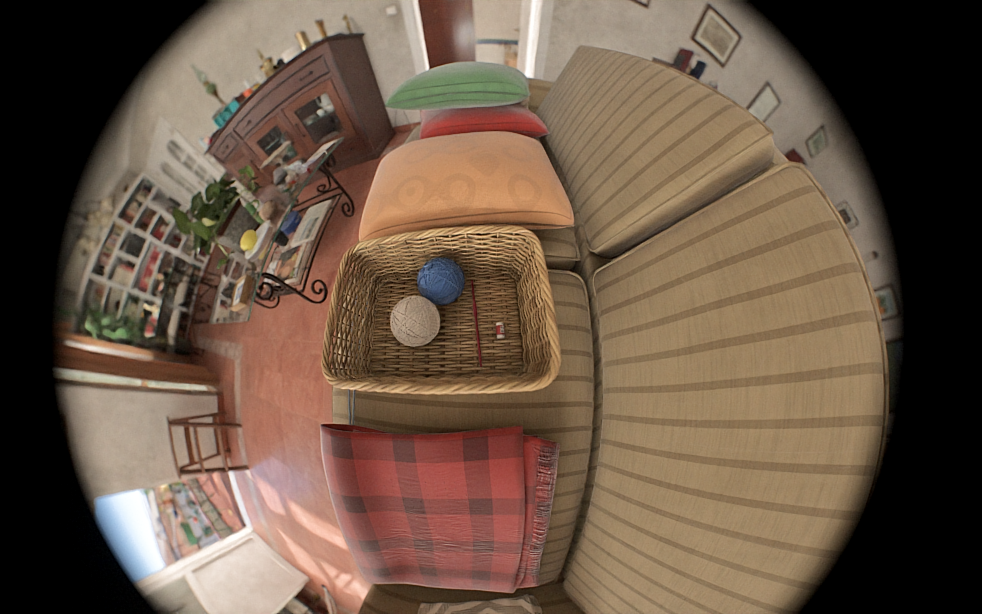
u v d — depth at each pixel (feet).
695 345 0.452
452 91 0.747
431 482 0.780
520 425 0.939
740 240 0.224
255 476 1.952
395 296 1.097
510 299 1.074
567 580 0.589
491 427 0.940
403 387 0.634
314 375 2.477
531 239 0.798
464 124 1.119
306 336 2.616
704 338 0.414
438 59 3.302
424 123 1.130
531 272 0.877
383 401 0.992
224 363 2.585
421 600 0.532
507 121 1.120
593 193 0.983
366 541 0.597
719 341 0.349
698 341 0.440
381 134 3.333
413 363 0.988
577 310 1.093
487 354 1.004
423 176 0.816
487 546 0.682
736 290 0.276
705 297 0.409
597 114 0.690
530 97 1.350
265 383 2.458
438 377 0.935
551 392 0.980
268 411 2.338
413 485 0.780
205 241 0.730
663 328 0.610
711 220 0.327
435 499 0.763
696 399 0.413
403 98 0.770
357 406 0.995
